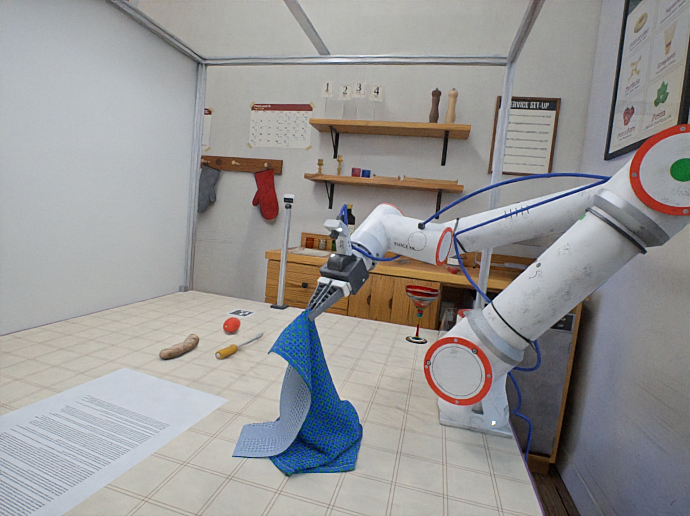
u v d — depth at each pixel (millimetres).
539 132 1988
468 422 725
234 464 564
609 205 504
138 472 523
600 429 1402
